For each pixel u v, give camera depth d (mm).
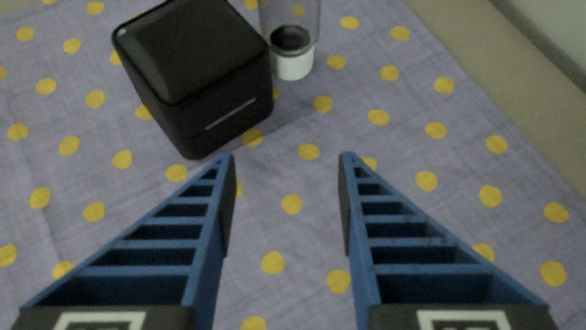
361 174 159
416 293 118
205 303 120
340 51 317
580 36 306
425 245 123
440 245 123
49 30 332
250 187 274
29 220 268
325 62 313
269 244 258
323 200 269
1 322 243
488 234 258
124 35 254
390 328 100
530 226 259
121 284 118
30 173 281
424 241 124
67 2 344
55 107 302
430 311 103
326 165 279
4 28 333
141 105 301
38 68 317
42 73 315
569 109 294
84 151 287
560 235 257
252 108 274
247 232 262
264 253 256
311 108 296
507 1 347
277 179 276
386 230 133
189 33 252
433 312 103
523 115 293
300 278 250
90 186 277
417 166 277
